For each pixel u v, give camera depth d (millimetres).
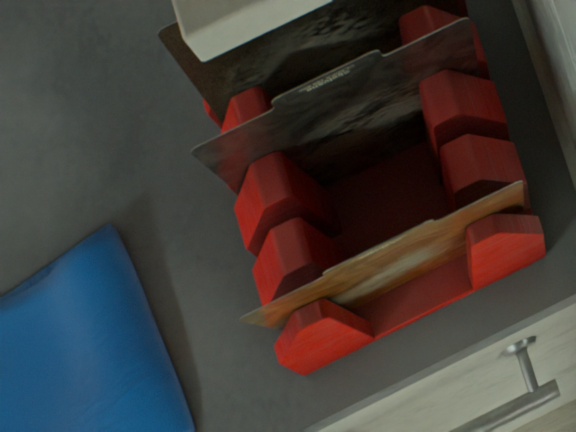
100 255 845
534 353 1042
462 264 855
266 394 851
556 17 688
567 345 1095
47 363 849
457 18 794
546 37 778
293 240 735
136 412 830
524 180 796
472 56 754
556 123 876
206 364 855
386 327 849
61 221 873
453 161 741
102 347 836
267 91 800
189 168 878
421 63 724
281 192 740
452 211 810
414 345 854
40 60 892
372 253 669
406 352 854
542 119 879
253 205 757
